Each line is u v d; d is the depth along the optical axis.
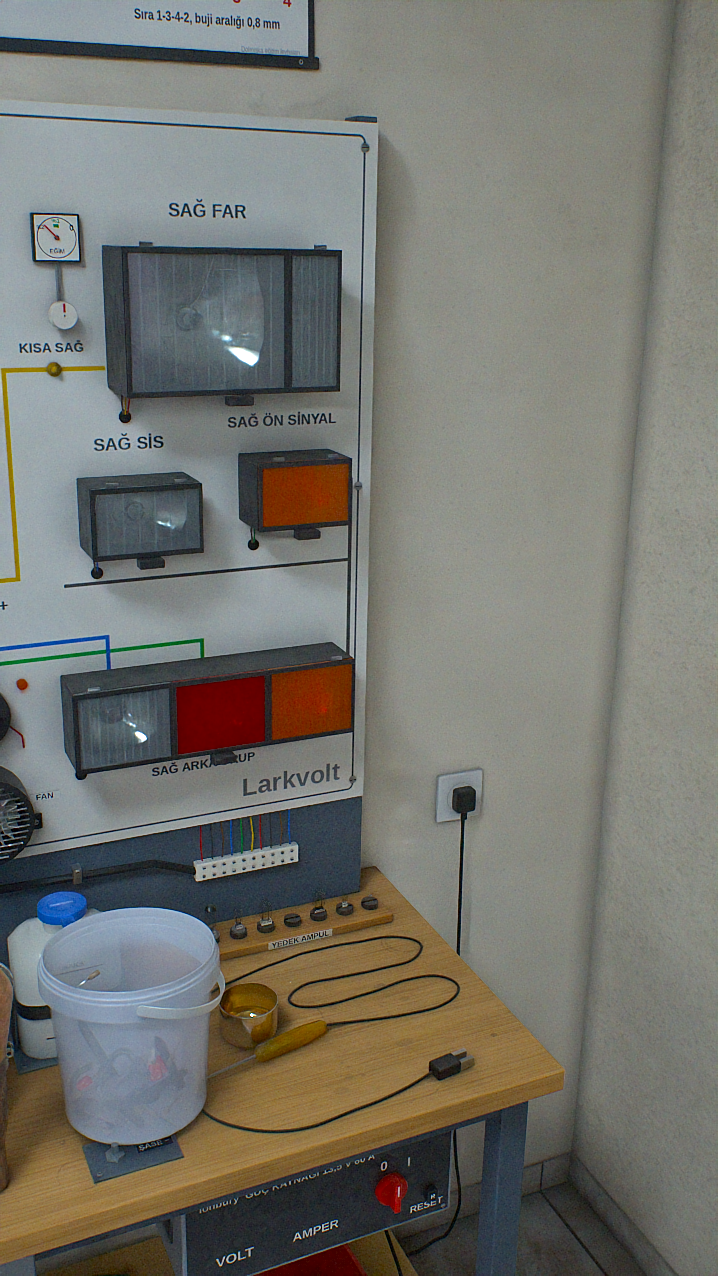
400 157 1.652
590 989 2.263
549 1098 2.321
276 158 1.508
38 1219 1.256
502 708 2.000
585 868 2.184
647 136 1.801
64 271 1.443
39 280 1.434
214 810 1.743
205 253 1.399
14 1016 1.492
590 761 2.114
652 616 1.967
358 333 1.621
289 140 1.508
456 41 1.638
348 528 1.700
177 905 1.767
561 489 1.922
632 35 1.743
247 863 1.779
